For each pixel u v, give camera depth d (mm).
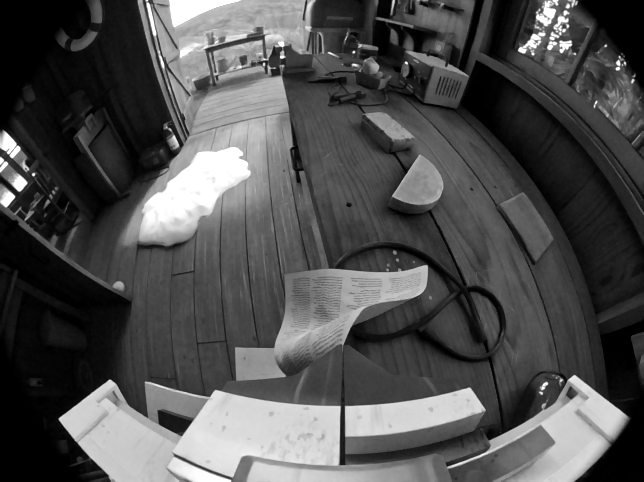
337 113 496
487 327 252
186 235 1310
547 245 322
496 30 327
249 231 1362
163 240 1274
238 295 1155
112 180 1328
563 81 222
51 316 488
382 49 1096
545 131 385
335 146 422
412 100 585
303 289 306
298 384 62
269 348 1014
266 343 1037
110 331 905
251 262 1258
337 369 75
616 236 202
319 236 1109
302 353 164
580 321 235
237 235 1344
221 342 1014
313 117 482
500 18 275
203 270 1213
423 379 59
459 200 368
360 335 243
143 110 1352
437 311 252
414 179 344
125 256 1208
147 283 1132
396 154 421
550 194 443
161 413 197
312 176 375
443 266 291
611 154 163
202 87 2763
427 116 532
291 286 326
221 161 1648
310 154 406
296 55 639
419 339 248
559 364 201
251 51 4023
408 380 60
